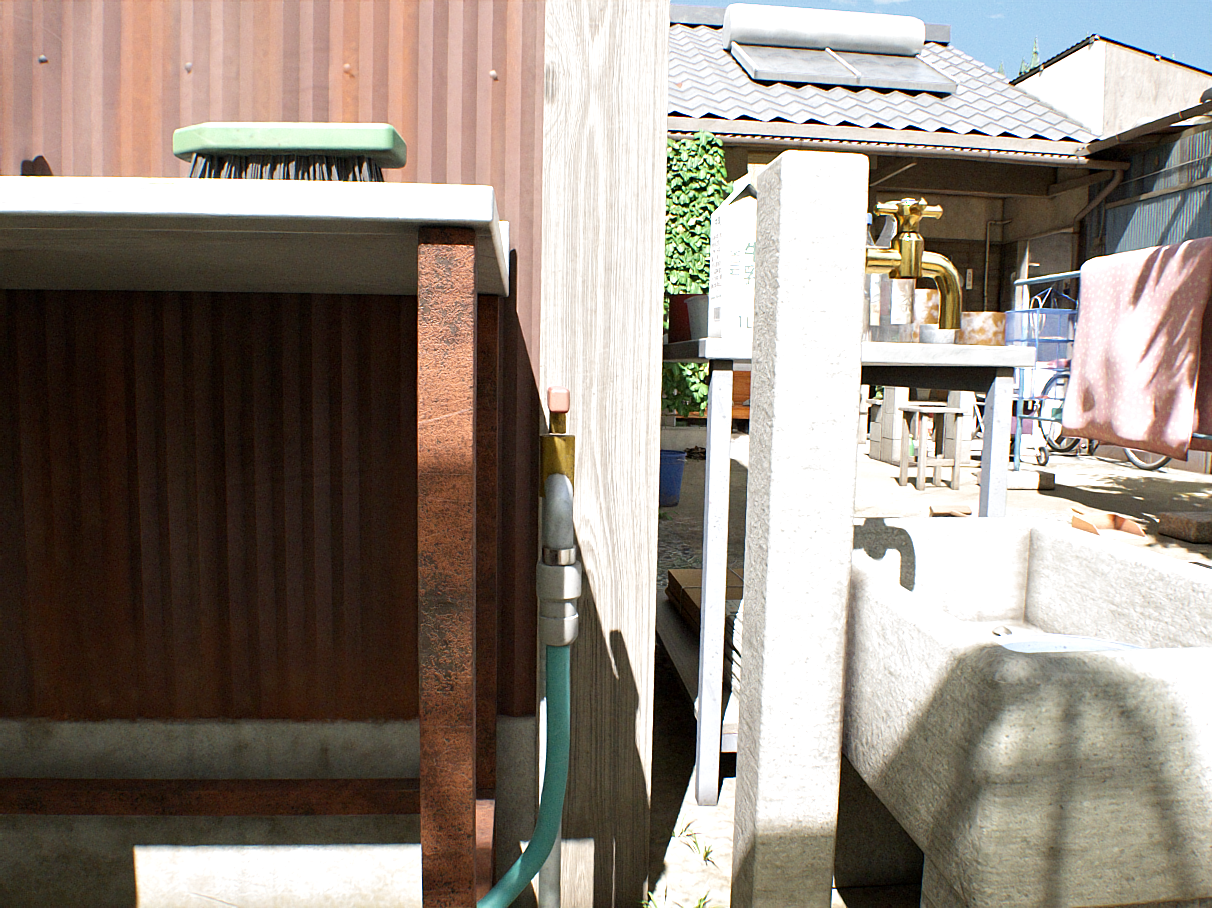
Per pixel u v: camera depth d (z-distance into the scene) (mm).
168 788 956
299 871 1030
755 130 6893
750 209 1267
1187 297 3676
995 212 8935
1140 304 3982
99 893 1009
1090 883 625
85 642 980
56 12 918
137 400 961
